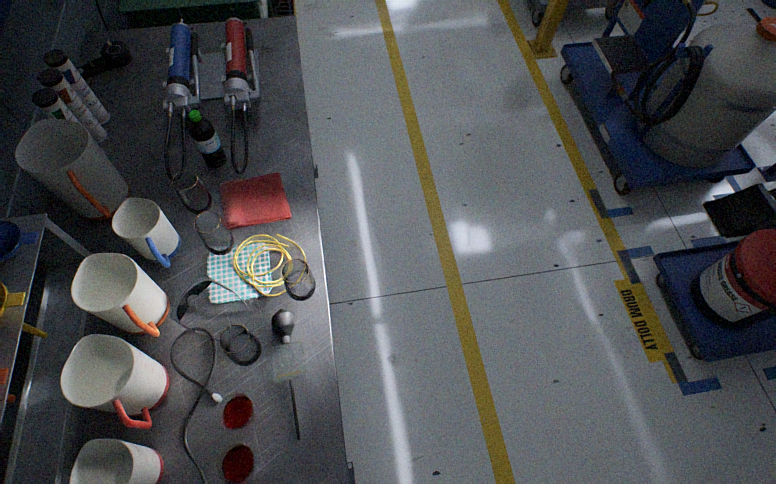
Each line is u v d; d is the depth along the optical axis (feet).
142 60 5.120
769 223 7.505
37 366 3.462
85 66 4.975
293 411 3.334
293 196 4.290
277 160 4.490
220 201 4.240
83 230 4.051
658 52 7.375
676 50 6.126
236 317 3.703
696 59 6.106
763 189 7.543
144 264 3.908
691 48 6.105
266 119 4.746
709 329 6.405
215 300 3.753
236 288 3.809
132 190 4.271
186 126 4.669
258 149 4.550
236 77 4.595
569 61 8.661
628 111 8.097
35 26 4.483
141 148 4.515
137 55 5.157
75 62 5.137
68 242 3.571
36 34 4.482
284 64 5.153
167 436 3.262
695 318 6.479
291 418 3.343
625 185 7.733
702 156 7.223
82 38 5.367
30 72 4.306
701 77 6.401
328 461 3.213
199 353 3.554
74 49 5.154
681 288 6.701
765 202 7.448
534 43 9.765
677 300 6.566
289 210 4.200
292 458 3.216
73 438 3.238
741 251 5.709
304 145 4.592
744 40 6.190
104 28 5.974
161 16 5.678
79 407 3.339
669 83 7.025
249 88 4.608
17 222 3.280
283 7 9.508
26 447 3.193
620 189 7.902
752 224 7.482
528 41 9.894
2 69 3.928
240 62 4.729
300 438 3.266
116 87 4.907
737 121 6.519
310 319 3.712
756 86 6.074
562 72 9.242
